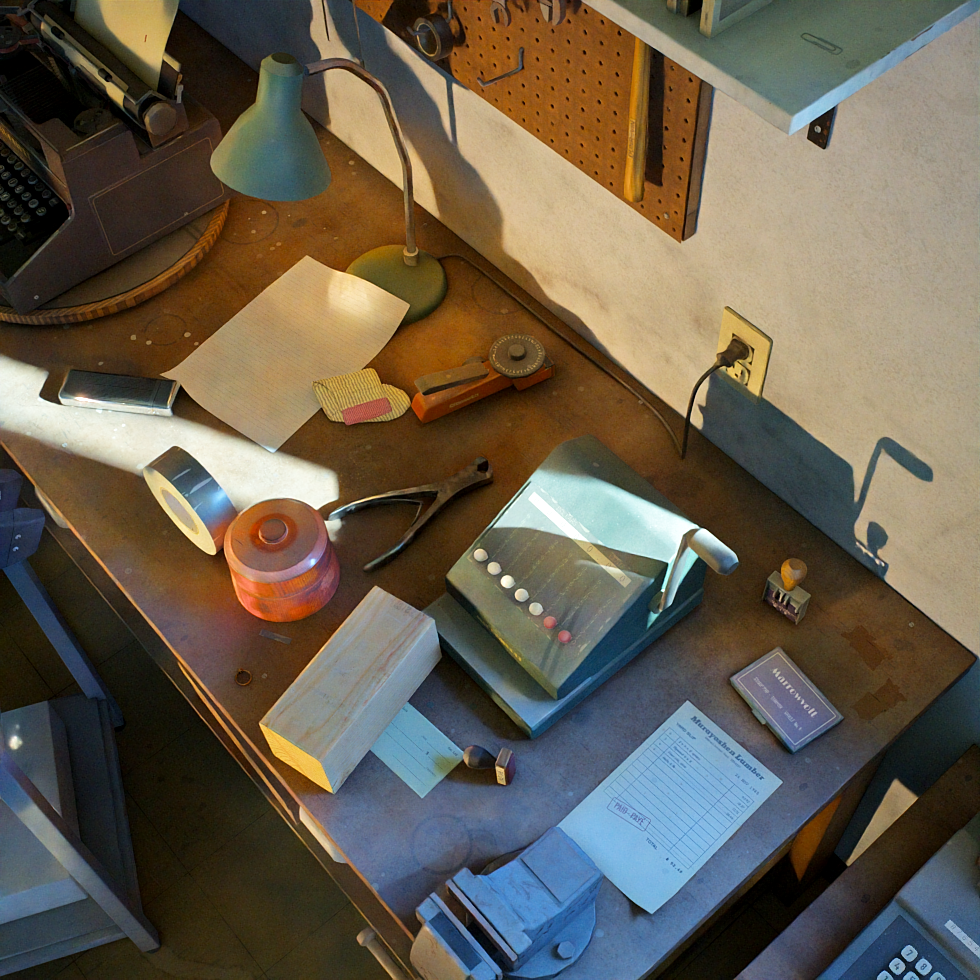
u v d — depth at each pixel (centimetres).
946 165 114.3
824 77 95.4
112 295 183.2
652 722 149.3
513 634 146.7
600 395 176.4
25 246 187.4
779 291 142.7
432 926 124.1
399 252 188.9
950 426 133.6
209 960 219.7
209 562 162.7
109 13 179.6
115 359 181.8
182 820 233.7
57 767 214.1
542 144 162.5
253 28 208.5
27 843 205.9
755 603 157.8
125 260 187.0
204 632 157.1
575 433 172.9
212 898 225.6
